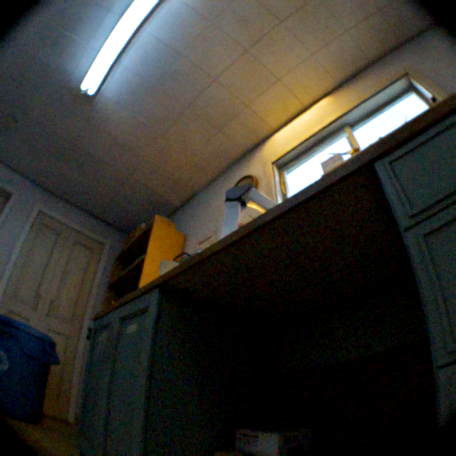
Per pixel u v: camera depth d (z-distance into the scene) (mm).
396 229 560
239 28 1302
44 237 2281
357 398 673
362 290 833
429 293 252
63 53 1331
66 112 1751
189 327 829
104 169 2270
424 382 528
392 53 1240
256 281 781
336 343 843
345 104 1431
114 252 2835
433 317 234
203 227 2098
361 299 852
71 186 2444
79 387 1862
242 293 854
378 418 575
